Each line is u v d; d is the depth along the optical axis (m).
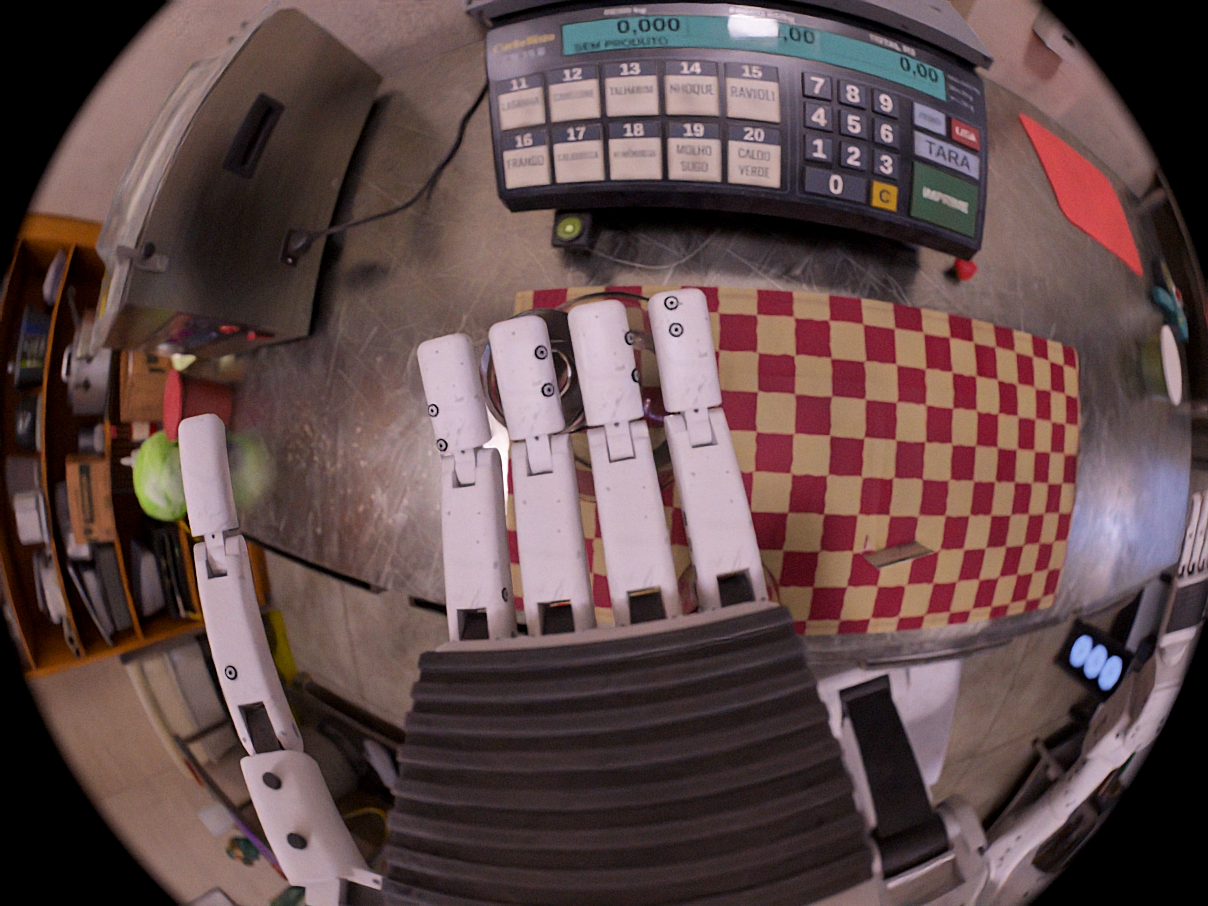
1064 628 0.697
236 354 0.533
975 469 0.292
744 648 0.065
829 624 0.333
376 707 1.376
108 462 0.615
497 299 0.400
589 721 0.057
